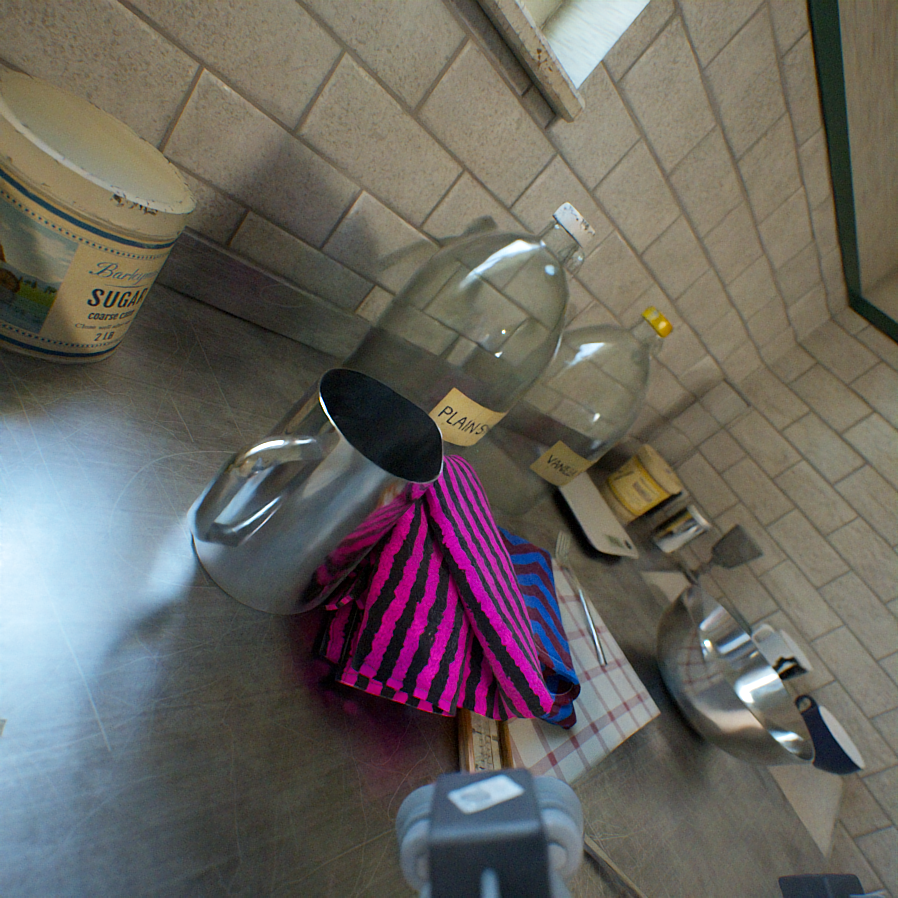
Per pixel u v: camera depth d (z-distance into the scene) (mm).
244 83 390
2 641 222
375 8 387
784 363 1145
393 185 496
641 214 654
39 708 216
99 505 292
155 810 221
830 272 953
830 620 1007
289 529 287
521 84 472
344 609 356
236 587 308
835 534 1028
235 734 264
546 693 327
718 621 758
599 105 518
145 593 278
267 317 535
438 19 408
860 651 970
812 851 655
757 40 533
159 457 342
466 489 413
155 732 240
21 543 252
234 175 435
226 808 240
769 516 1107
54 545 261
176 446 358
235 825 238
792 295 962
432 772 332
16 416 291
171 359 412
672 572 1044
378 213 512
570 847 193
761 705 707
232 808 242
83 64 347
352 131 445
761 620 1082
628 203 631
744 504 1144
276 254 502
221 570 306
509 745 375
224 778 247
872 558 985
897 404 1005
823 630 1011
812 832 690
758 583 1097
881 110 687
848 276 983
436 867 127
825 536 1039
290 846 248
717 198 687
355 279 559
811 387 1103
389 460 373
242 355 484
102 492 298
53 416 307
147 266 322
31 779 201
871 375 1040
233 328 503
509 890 126
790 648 922
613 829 419
